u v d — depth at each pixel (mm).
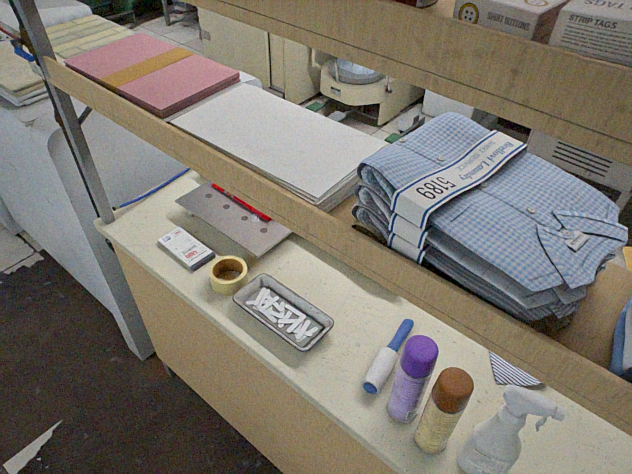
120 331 2234
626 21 387
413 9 430
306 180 759
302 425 1248
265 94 957
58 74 1047
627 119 362
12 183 2081
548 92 389
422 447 950
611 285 665
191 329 1441
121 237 1384
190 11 4827
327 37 509
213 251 1349
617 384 502
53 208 1811
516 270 540
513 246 563
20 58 1444
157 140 901
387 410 1019
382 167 627
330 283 1269
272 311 1182
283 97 3563
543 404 725
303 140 841
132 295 1842
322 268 1308
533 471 930
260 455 1838
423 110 3443
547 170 676
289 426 1325
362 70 3261
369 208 666
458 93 443
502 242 567
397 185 615
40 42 1039
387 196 642
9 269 2498
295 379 1068
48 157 1343
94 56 1054
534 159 690
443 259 632
